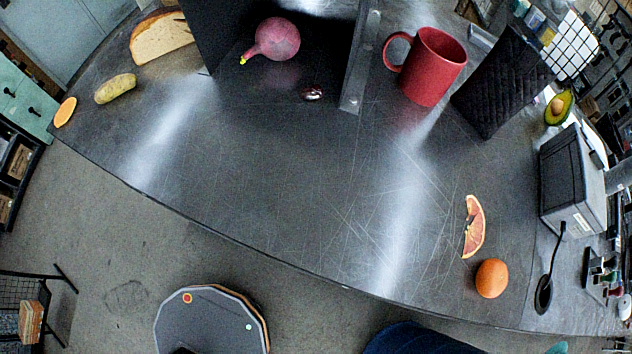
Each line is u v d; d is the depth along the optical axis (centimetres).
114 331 111.5
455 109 28.6
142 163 31.4
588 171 10.4
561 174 16.3
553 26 50.6
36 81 153.0
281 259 24.9
